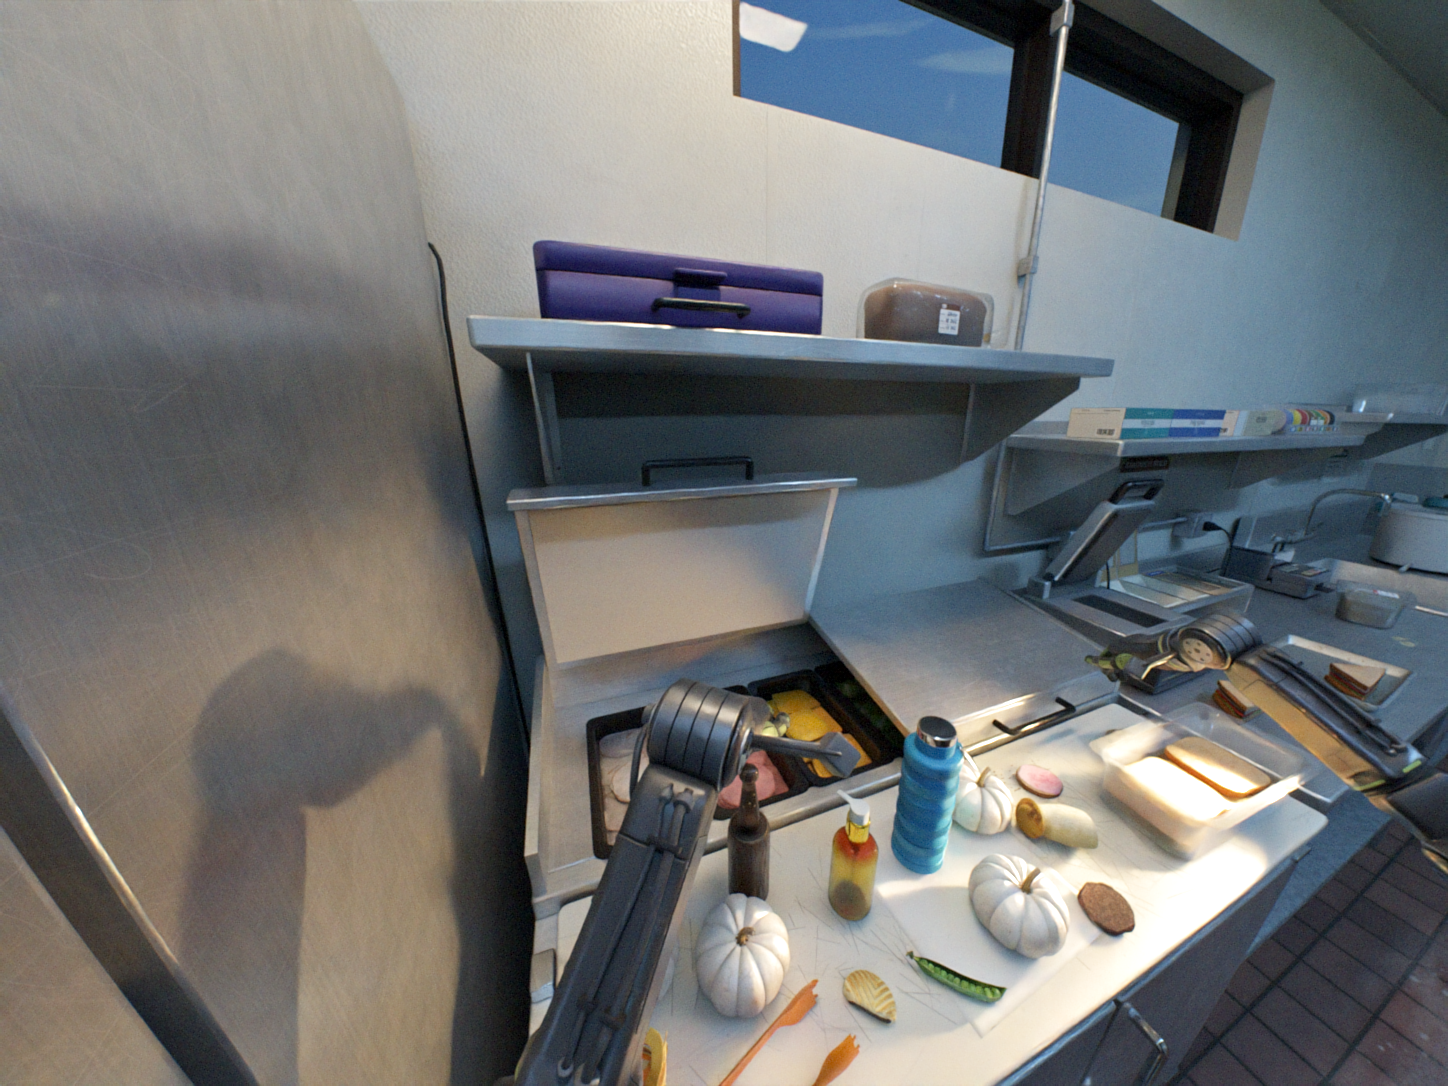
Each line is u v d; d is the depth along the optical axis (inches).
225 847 7.85
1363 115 56.67
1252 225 54.08
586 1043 8.38
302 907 9.56
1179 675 39.76
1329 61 51.16
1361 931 49.34
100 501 6.43
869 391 40.75
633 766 11.79
